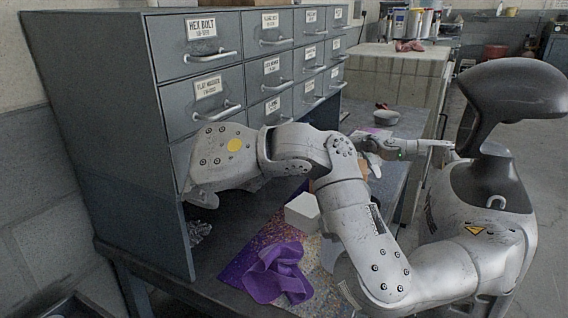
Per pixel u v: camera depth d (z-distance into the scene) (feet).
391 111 4.739
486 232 1.278
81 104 1.798
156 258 2.111
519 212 1.446
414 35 7.518
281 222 2.571
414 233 6.893
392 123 4.514
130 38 1.407
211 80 1.778
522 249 1.290
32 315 2.161
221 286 2.005
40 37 1.724
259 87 2.247
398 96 5.913
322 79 3.305
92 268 2.496
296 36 2.590
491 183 1.545
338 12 3.302
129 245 2.220
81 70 1.670
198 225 2.485
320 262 2.176
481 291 1.178
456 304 1.721
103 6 2.162
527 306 5.241
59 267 2.254
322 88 3.360
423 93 5.690
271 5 2.448
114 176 1.943
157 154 1.652
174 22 1.479
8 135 1.831
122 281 2.614
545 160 9.951
